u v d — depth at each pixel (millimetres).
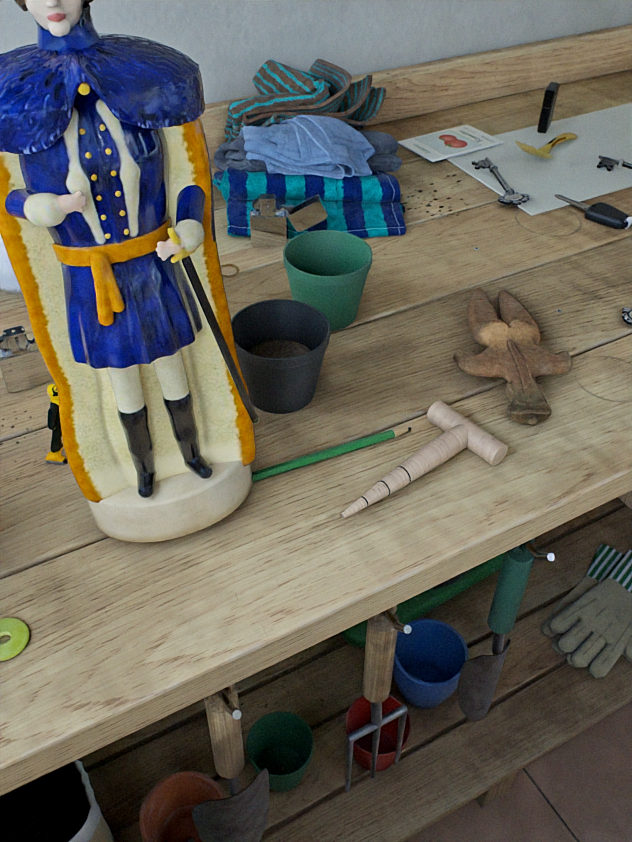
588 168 998
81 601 525
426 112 1118
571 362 681
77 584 535
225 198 922
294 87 939
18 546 557
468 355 683
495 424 656
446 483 608
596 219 900
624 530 1464
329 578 542
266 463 620
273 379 626
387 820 1086
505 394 684
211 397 531
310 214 831
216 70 955
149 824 1009
